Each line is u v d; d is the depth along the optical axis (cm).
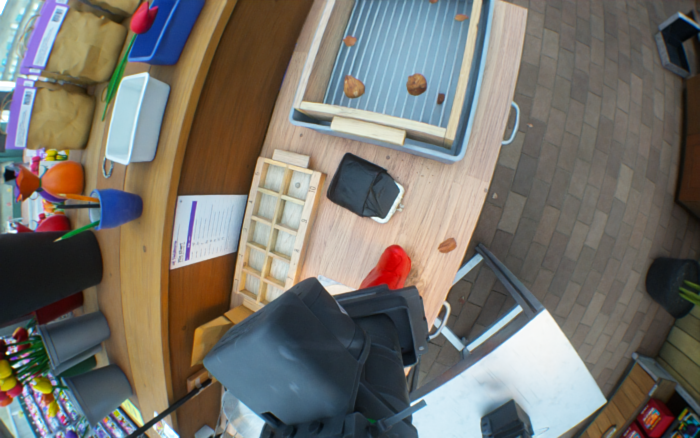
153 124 36.3
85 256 47.4
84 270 46.9
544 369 45.3
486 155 45.6
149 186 41.0
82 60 34.0
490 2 30.7
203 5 32.5
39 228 50.2
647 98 78.9
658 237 89.6
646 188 90.1
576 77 96.4
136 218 42.2
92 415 43.2
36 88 30.1
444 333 128.2
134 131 32.9
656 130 80.5
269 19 42.7
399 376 15.1
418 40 45.3
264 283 62.6
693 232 76.1
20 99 27.0
